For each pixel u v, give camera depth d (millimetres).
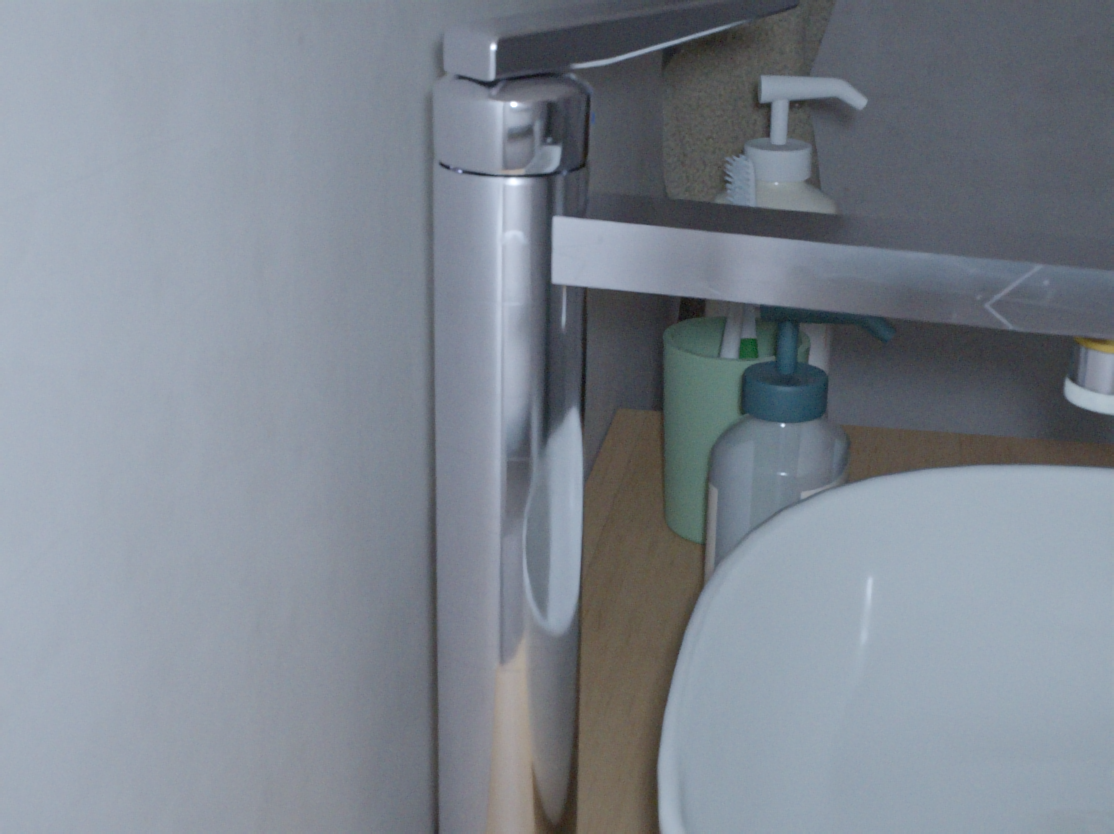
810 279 499
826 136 1782
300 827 524
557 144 499
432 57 610
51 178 335
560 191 504
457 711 560
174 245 397
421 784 674
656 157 1247
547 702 556
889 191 1789
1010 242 506
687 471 932
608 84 1005
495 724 555
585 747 759
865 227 512
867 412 1868
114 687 382
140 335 382
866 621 706
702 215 515
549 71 504
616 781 736
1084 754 700
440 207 513
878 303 498
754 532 658
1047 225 1775
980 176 1770
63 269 343
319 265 502
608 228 504
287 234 473
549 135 497
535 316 513
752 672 648
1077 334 492
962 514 717
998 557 721
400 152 578
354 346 543
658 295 1320
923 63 1743
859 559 702
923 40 1736
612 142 1036
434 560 668
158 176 385
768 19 1255
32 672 342
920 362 1841
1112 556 719
